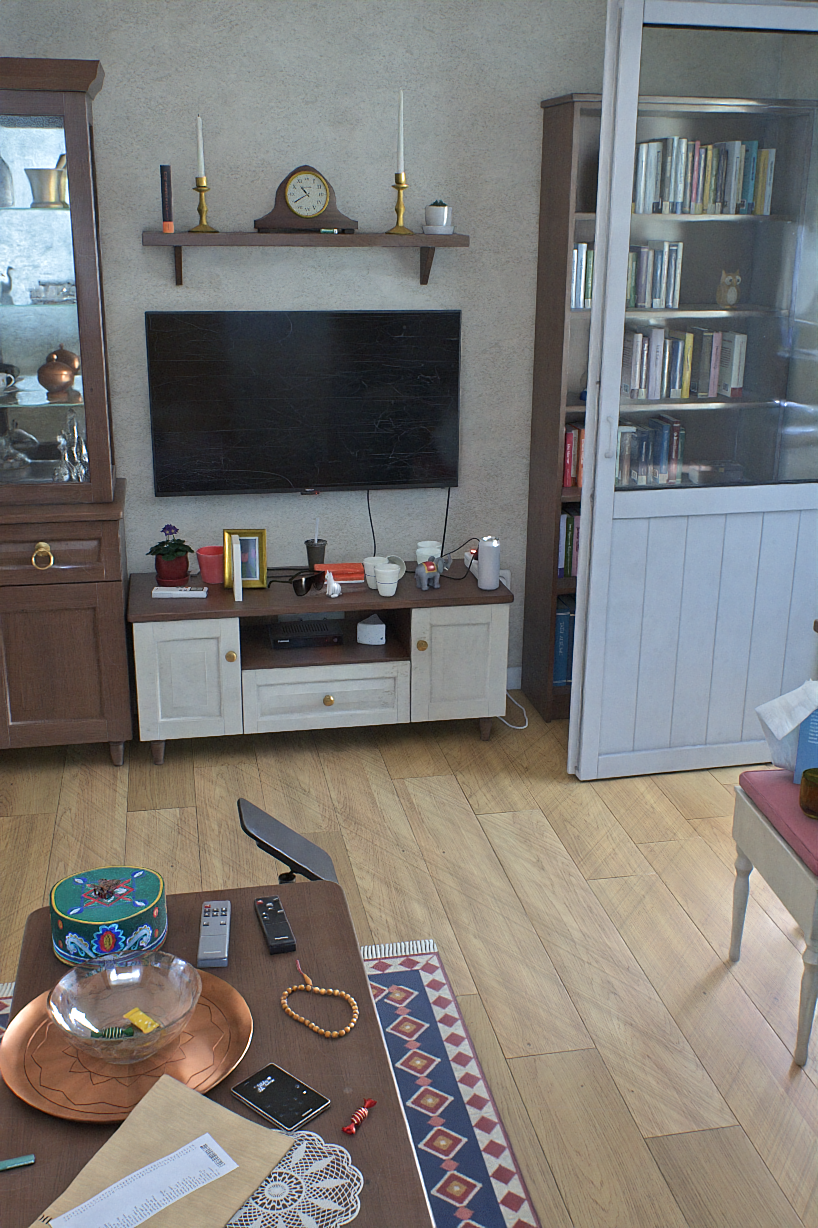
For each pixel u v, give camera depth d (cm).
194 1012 188.6
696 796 361.3
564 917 299.6
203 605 364.6
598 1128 231.4
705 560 356.7
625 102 310.3
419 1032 256.3
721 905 305.3
